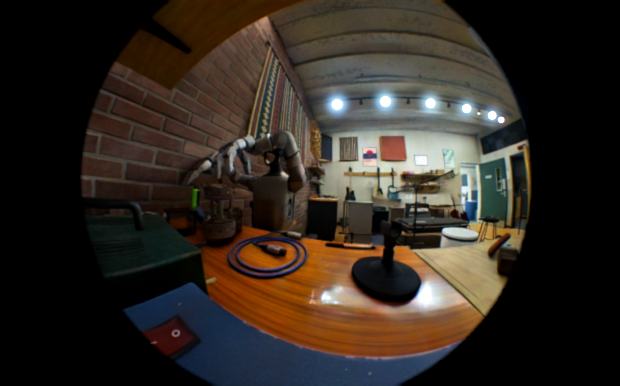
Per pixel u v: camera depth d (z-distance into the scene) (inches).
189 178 15.95
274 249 10.09
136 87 7.39
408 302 4.07
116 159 6.99
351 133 145.73
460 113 70.73
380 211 107.36
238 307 4.18
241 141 14.21
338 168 146.77
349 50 51.20
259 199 19.89
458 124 83.72
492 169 65.24
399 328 2.79
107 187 5.78
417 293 4.47
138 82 7.39
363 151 138.70
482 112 53.82
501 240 3.25
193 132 18.72
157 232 3.50
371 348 2.26
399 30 32.10
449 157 103.62
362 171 137.63
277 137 16.81
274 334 3.11
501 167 52.14
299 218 79.82
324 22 36.98
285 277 7.12
